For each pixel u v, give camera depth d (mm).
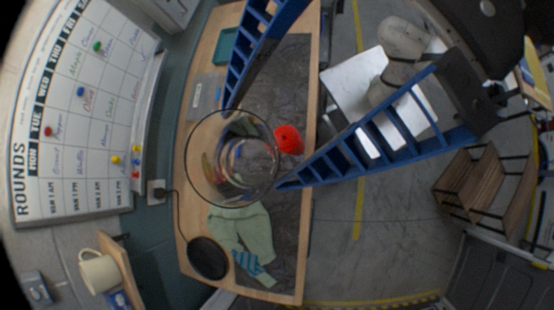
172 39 456
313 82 527
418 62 338
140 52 330
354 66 706
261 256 483
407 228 1248
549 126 747
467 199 861
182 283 519
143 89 375
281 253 489
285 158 513
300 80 529
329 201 1343
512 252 486
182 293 500
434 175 1259
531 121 1042
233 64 100
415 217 1248
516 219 476
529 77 397
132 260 314
